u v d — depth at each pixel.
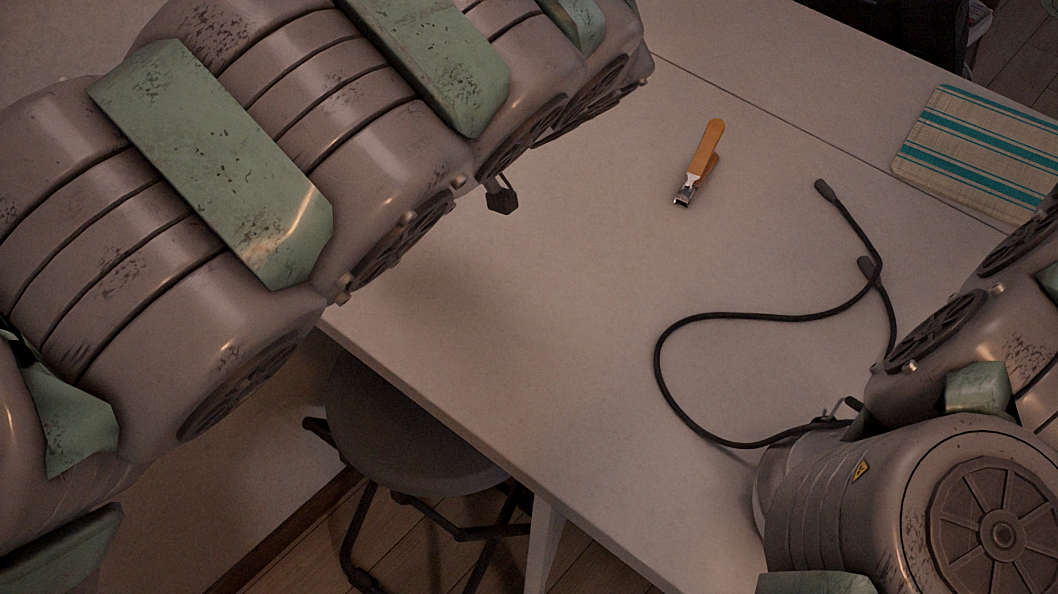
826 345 0.986
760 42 1.336
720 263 1.052
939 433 0.348
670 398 0.922
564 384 0.932
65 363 0.293
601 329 0.980
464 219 1.071
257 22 0.308
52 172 0.286
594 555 1.620
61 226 0.285
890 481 0.341
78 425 0.286
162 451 0.323
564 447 0.886
